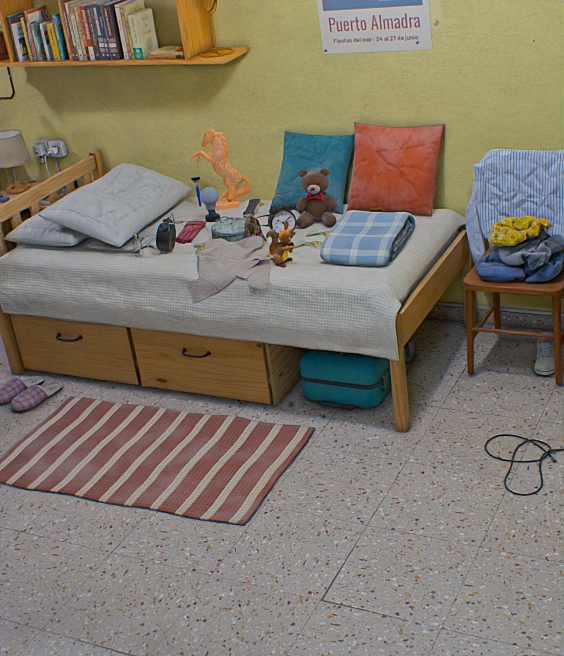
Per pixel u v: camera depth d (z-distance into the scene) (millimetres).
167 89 5037
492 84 4340
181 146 5155
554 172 4275
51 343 4813
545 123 4319
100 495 3974
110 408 4559
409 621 3190
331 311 4032
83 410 4573
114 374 4729
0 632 3368
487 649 3049
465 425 4119
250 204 4805
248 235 4419
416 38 4387
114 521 3831
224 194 4936
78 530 3808
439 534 3542
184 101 5027
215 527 3726
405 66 4466
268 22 4646
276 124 4868
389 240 4119
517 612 3169
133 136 5252
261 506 3804
